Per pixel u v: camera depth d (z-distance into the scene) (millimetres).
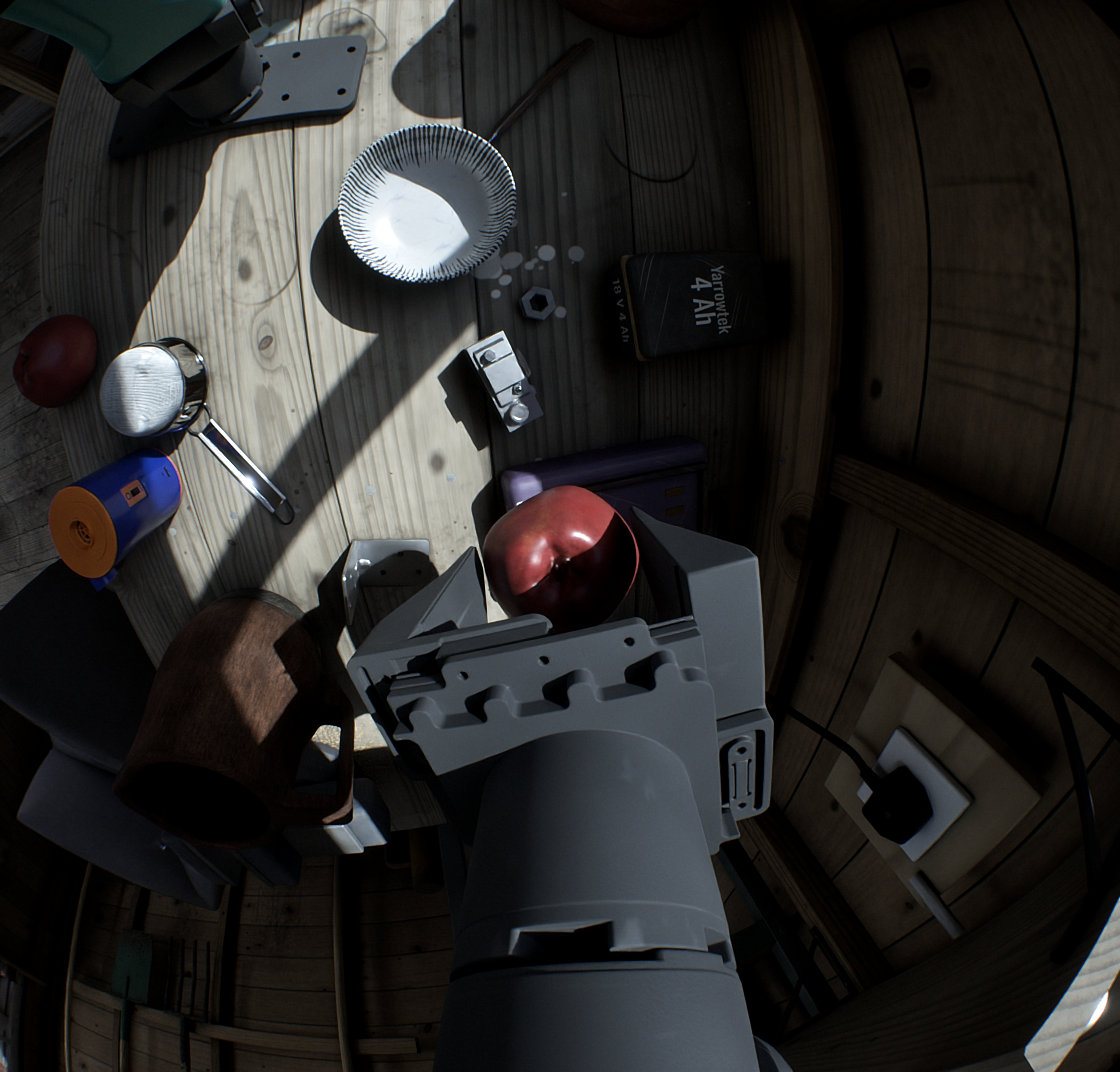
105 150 130
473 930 62
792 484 345
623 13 168
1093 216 68
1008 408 184
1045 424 158
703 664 101
